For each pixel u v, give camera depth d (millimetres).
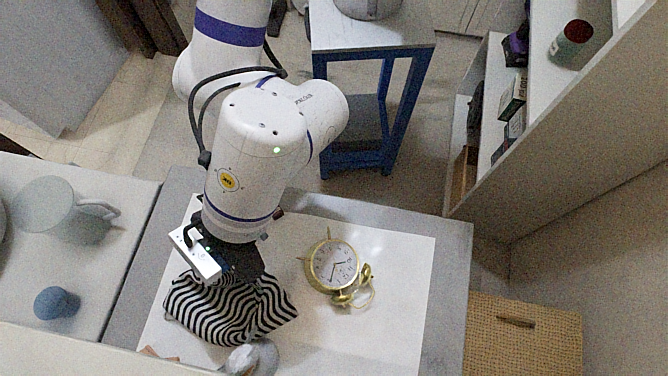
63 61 1742
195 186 879
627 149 903
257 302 783
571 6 1085
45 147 1904
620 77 709
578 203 1211
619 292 992
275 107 441
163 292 793
